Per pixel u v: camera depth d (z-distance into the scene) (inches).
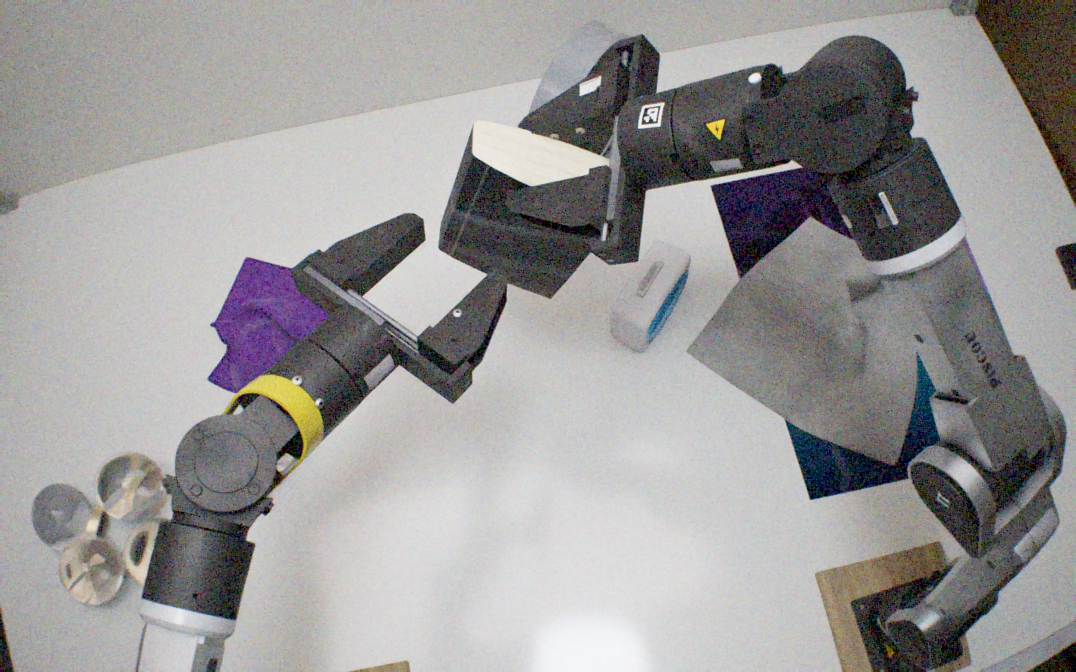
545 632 33.75
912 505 34.81
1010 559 19.67
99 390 39.22
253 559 35.62
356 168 43.33
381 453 37.15
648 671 32.92
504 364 38.48
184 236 42.34
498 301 22.10
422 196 42.40
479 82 44.33
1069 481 34.55
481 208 23.52
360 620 34.37
